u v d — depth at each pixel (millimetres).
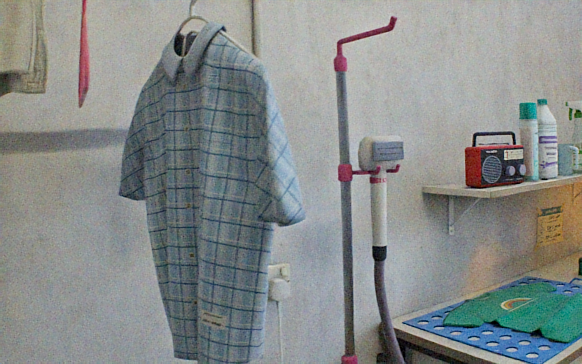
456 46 1604
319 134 1349
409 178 1507
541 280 1665
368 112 1427
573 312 1291
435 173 1561
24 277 988
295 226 1319
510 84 1752
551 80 1901
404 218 1501
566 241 1988
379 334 1469
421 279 1545
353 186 1406
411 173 1510
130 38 1098
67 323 1035
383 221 1185
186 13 1162
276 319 1297
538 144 1540
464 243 1639
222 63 782
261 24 1238
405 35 1492
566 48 1972
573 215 2012
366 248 1434
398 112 1481
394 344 1196
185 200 865
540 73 1858
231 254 780
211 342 801
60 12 1014
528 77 1813
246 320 788
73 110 1041
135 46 1105
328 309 1376
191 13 856
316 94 1342
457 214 1616
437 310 1490
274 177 672
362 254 1427
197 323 874
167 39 1142
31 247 997
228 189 784
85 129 1056
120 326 1097
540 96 1856
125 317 1103
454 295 1625
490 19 1697
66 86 1031
